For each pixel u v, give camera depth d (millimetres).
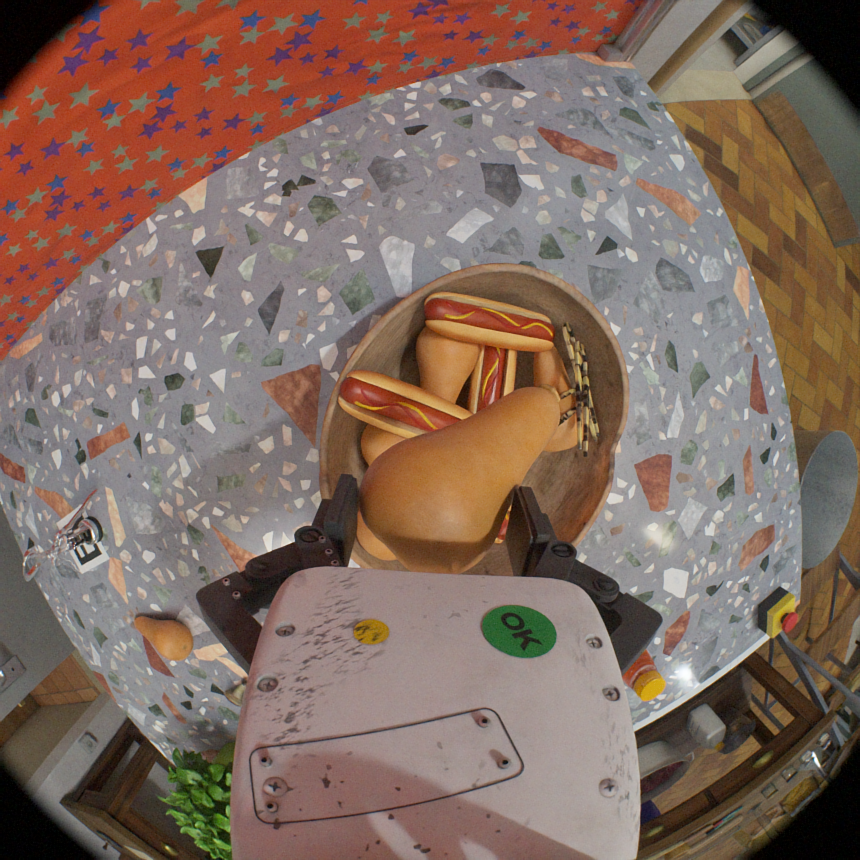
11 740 1035
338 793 56
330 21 271
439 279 380
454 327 377
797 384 1383
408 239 480
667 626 560
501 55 424
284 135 454
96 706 1356
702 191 473
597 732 71
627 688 575
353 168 465
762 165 1242
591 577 143
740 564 552
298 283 483
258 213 469
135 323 481
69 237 372
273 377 497
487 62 437
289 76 340
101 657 550
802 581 1245
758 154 1234
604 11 321
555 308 426
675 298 495
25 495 507
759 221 1285
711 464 526
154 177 388
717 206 476
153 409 497
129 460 505
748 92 1174
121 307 477
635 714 586
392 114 455
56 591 531
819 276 1317
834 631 1026
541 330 416
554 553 150
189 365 491
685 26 599
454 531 167
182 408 498
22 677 452
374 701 78
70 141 230
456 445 186
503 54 422
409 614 105
